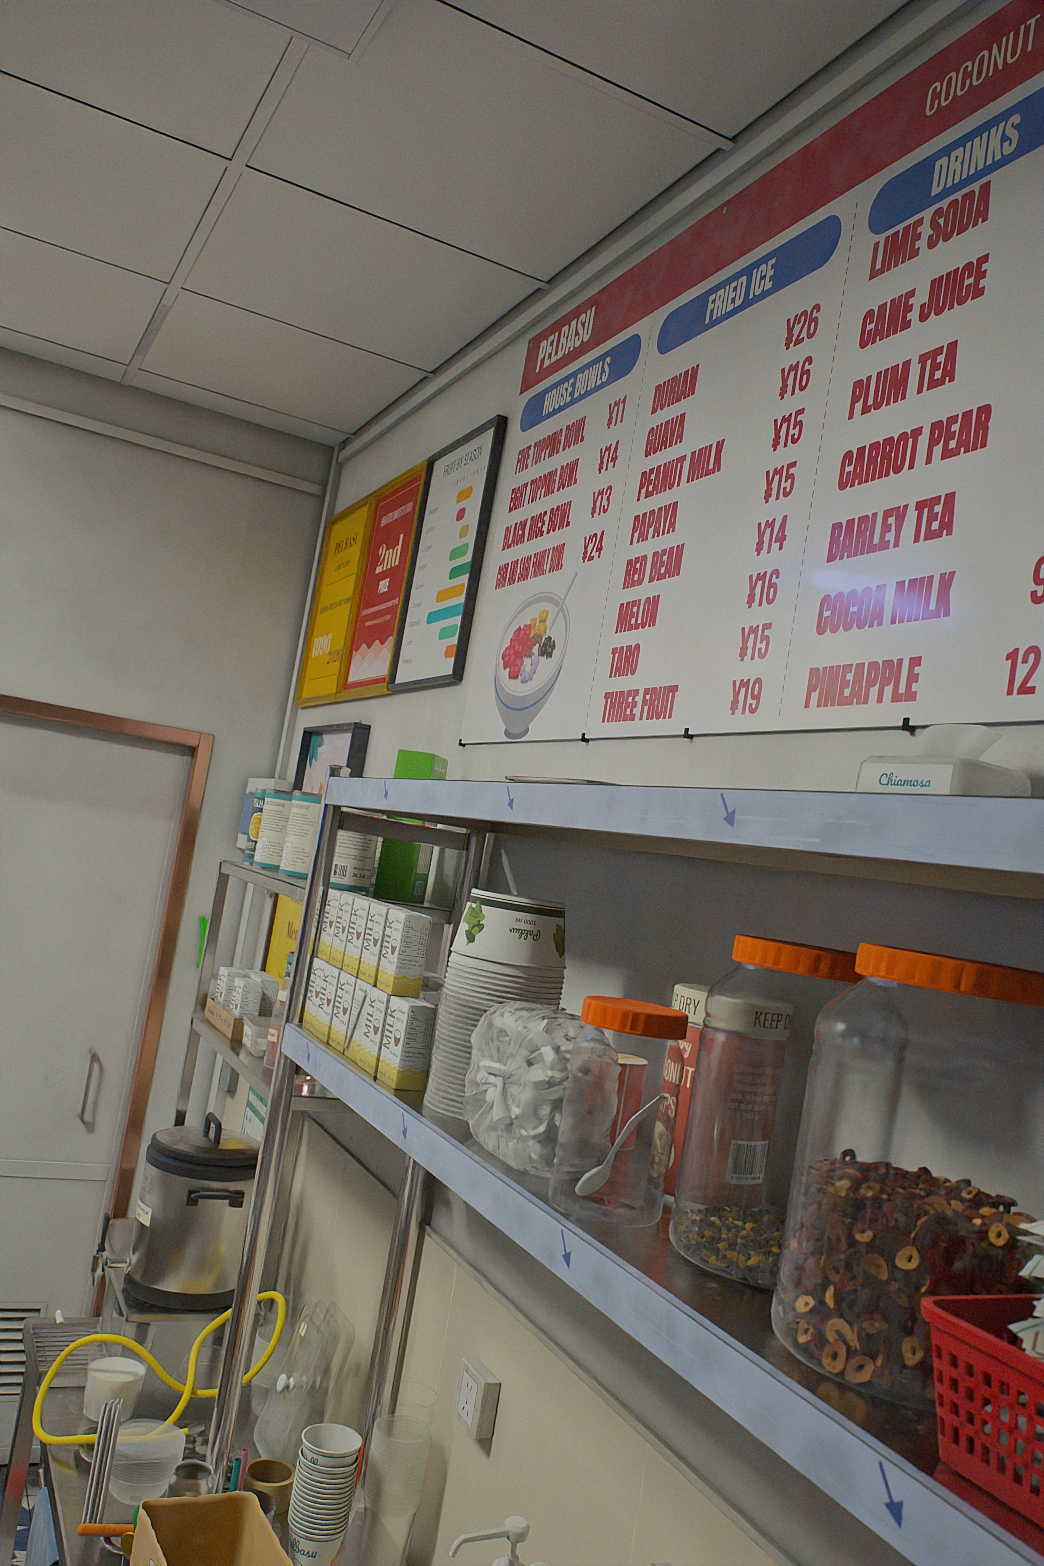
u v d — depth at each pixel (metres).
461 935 1.581
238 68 1.897
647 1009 1.217
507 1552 1.731
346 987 1.882
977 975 0.876
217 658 3.570
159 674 3.501
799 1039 1.388
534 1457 1.713
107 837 3.513
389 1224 2.310
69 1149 3.478
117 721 3.446
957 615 1.273
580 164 2.007
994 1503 0.718
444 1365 2.007
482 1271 1.963
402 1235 2.144
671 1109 1.319
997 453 1.263
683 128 1.861
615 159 1.976
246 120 2.037
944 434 1.339
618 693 1.886
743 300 1.763
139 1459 1.970
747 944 1.127
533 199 2.137
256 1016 2.549
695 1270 1.074
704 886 1.607
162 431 3.496
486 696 2.342
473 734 2.366
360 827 2.107
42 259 2.713
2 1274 3.406
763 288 1.721
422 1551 1.959
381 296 2.622
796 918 1.430
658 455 1.907
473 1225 2.020
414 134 2.000
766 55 1.671
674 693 1.741
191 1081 2.750
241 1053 2.391
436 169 2.093
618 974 1.757
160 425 3.493
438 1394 2.007
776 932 1.458
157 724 3.493
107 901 3.515
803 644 1.497
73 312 2.988
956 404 1.330
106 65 1.945
